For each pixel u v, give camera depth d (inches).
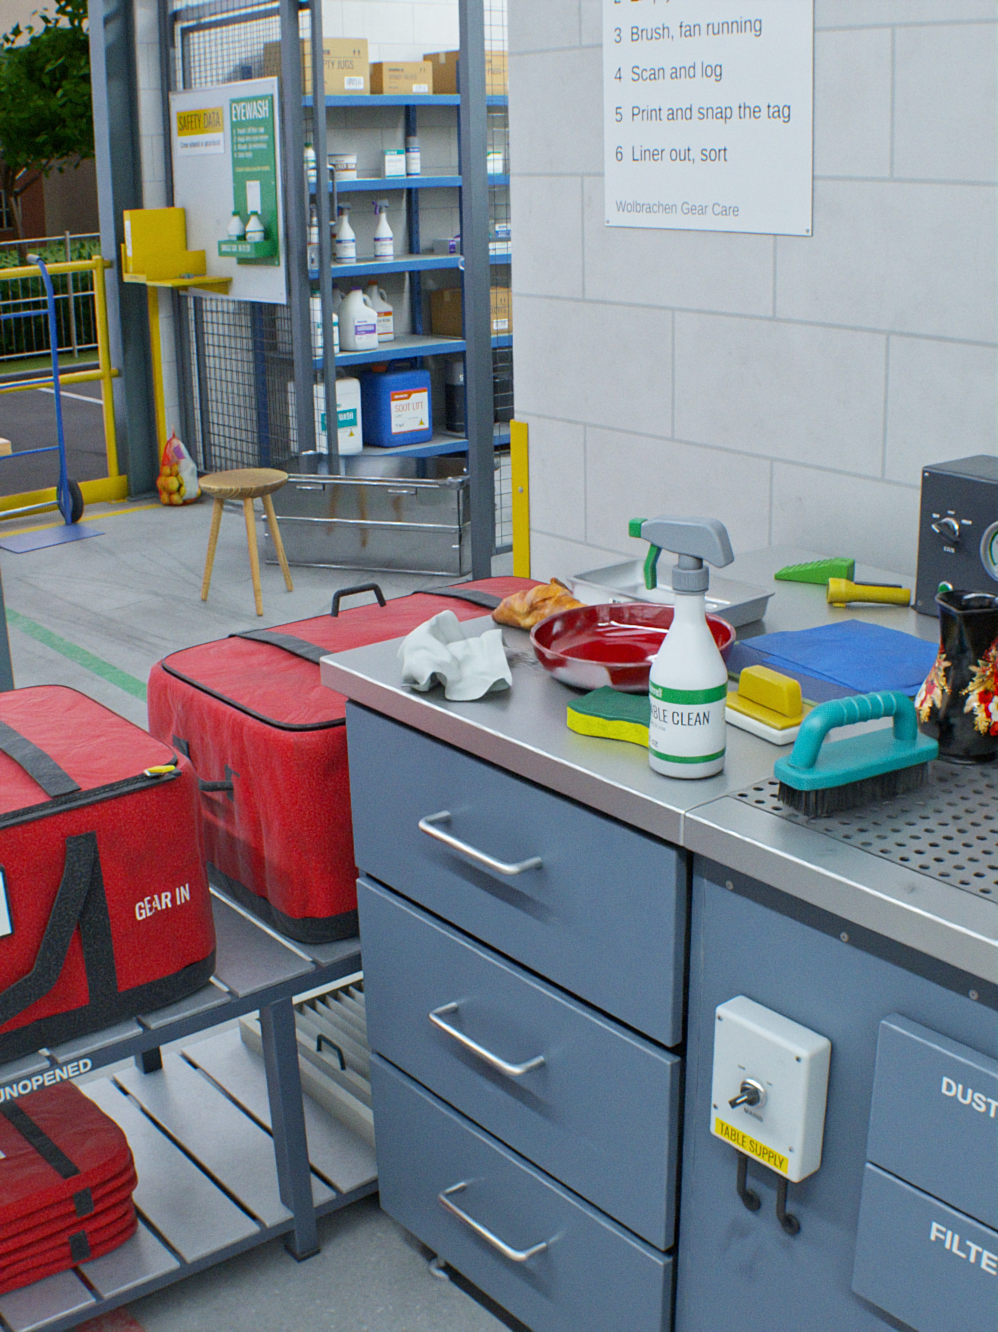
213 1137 87.51
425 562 217.34
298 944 79.88
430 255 286.44
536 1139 65.37
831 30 76.94
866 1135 50.64
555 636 68.05
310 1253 82.29
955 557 71.41
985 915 44.77
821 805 52.32
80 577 221.85
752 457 88.82
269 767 76.99
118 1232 77.86
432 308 295.94
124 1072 93.96
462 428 299.70
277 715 77.61
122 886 69.82
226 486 196.13
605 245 94.11
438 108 288.90
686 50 84.90
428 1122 72.41
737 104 83.04
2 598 142.01
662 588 78.09
